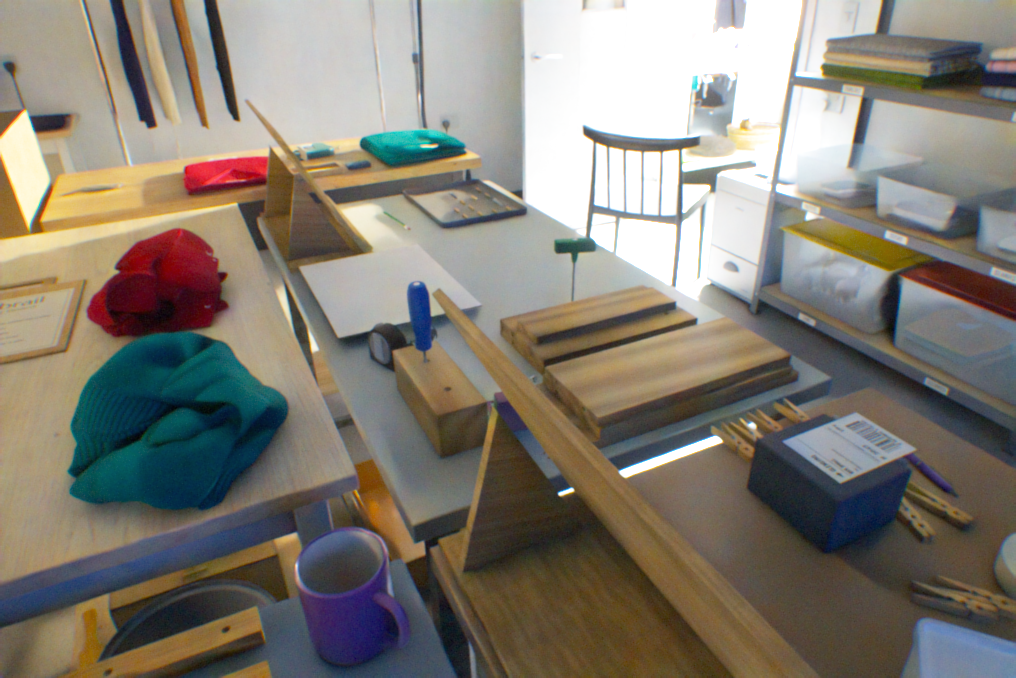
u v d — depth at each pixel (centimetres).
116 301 106.0
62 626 167.4
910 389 250.5
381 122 360.8
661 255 371.9
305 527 82.9
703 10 453.9
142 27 323.5
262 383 92.5
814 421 79.2
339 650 59.4
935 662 52.6
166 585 124.2
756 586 67.7
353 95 380.0
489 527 67.4
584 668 58.9
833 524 68.9
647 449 92.1
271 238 166.7
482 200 188.4
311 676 60.2
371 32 369.8
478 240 161.6
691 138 274.5
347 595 56.3
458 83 403.2
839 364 267.4
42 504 75.0
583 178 397.3
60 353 105.5
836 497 67.9
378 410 100.2
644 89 389.3
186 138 352.5
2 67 305.8
